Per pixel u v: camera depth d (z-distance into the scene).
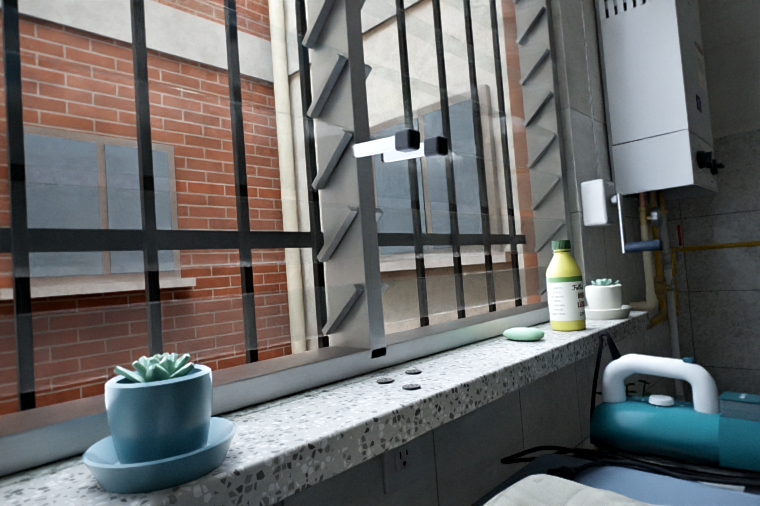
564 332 0.835
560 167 1.115
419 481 0.640
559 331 0.851
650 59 1.217
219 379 0.495
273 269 3.369
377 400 0.481
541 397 0.908
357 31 0.654
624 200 1.369
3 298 2.193
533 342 0.756
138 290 2.711
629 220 1.387
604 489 0.602
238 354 3.123
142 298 2.723
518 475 0.663
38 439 0.363
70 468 0.354
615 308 0.966
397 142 0.552
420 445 0.648
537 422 0.889
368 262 0.633
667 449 0.678
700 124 1.286
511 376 0.602
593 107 1.247
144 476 0.297
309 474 0.370
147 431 0.310
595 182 1.103
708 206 1.583
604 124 1.298
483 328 0.820
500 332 0.859
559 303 0.847
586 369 1.073
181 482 0.310
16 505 0.297
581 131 1.171
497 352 0.693
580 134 1.164
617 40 1.270
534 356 0.652
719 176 1.560
